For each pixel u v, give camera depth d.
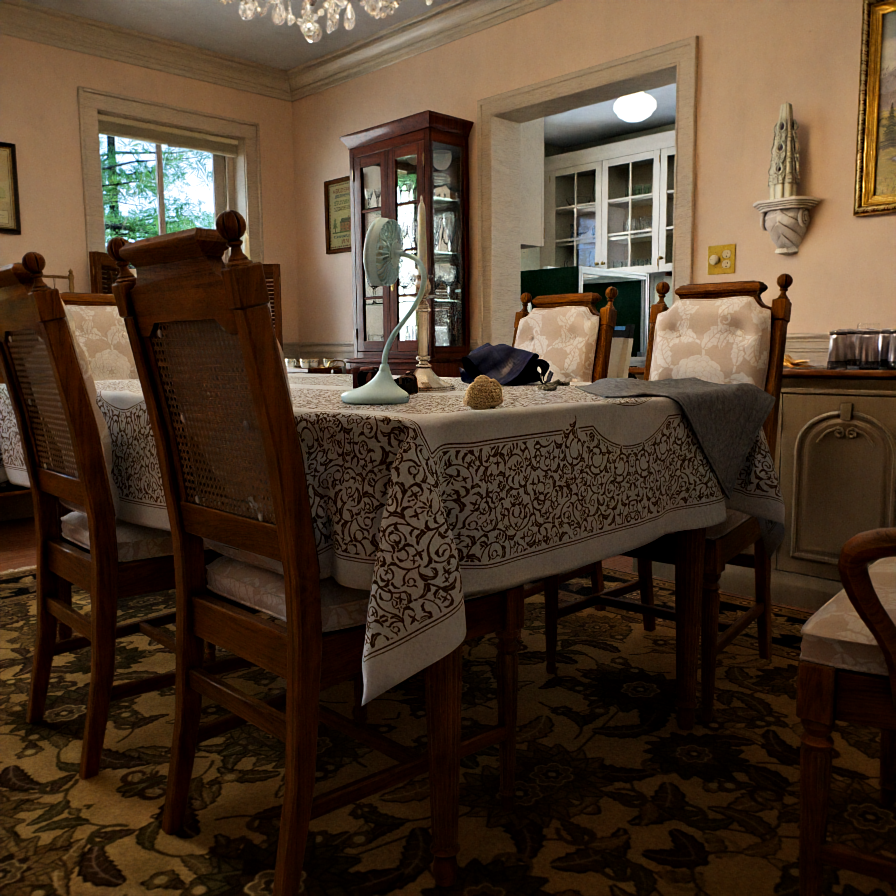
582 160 6.663
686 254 3.398
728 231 3.283
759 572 2.189
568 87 3.744
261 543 1.256
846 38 2.915
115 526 1.657
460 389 1.890
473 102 4.171
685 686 1.819
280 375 1.146
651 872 1.347
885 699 1.071
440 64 4.308
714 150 3.295
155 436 1.412
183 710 1.466
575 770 1.672
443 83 4.305
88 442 1.605
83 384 1.593
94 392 1.646
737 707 1.954
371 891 1.307
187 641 1.458
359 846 1.425
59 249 4.338
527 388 1.904
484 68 4.100
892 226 2.864
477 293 4.266
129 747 1.787
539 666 2.216
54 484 1.789
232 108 4.968
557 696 2.026
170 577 1.734
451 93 4.271
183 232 1.149
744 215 3.232
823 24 2.964
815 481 2.656
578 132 6.660
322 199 5.114
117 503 1.692
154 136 4.706
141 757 1.743
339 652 1.258
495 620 1.455
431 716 1.275
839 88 2.945
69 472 1.721
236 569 1.425
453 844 1.305
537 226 4.545
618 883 1.321
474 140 4.188
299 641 1.204
